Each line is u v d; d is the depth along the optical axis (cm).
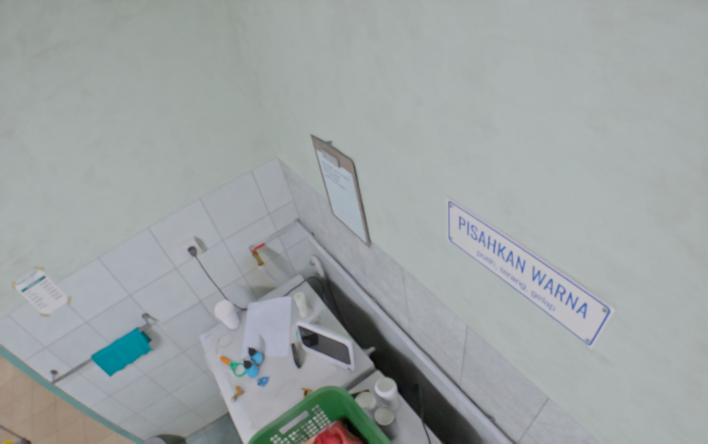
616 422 50.1
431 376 128.0
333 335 125.1
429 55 50.4
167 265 153.5
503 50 39.2
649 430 43.4
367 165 87.3
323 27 70.9
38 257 117.3
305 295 164.1
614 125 31.8
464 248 68.1
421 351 117.6
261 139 151.1
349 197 104.3
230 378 138.4
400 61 56.7
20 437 209.6
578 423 60.3
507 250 57.0
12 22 79.5
